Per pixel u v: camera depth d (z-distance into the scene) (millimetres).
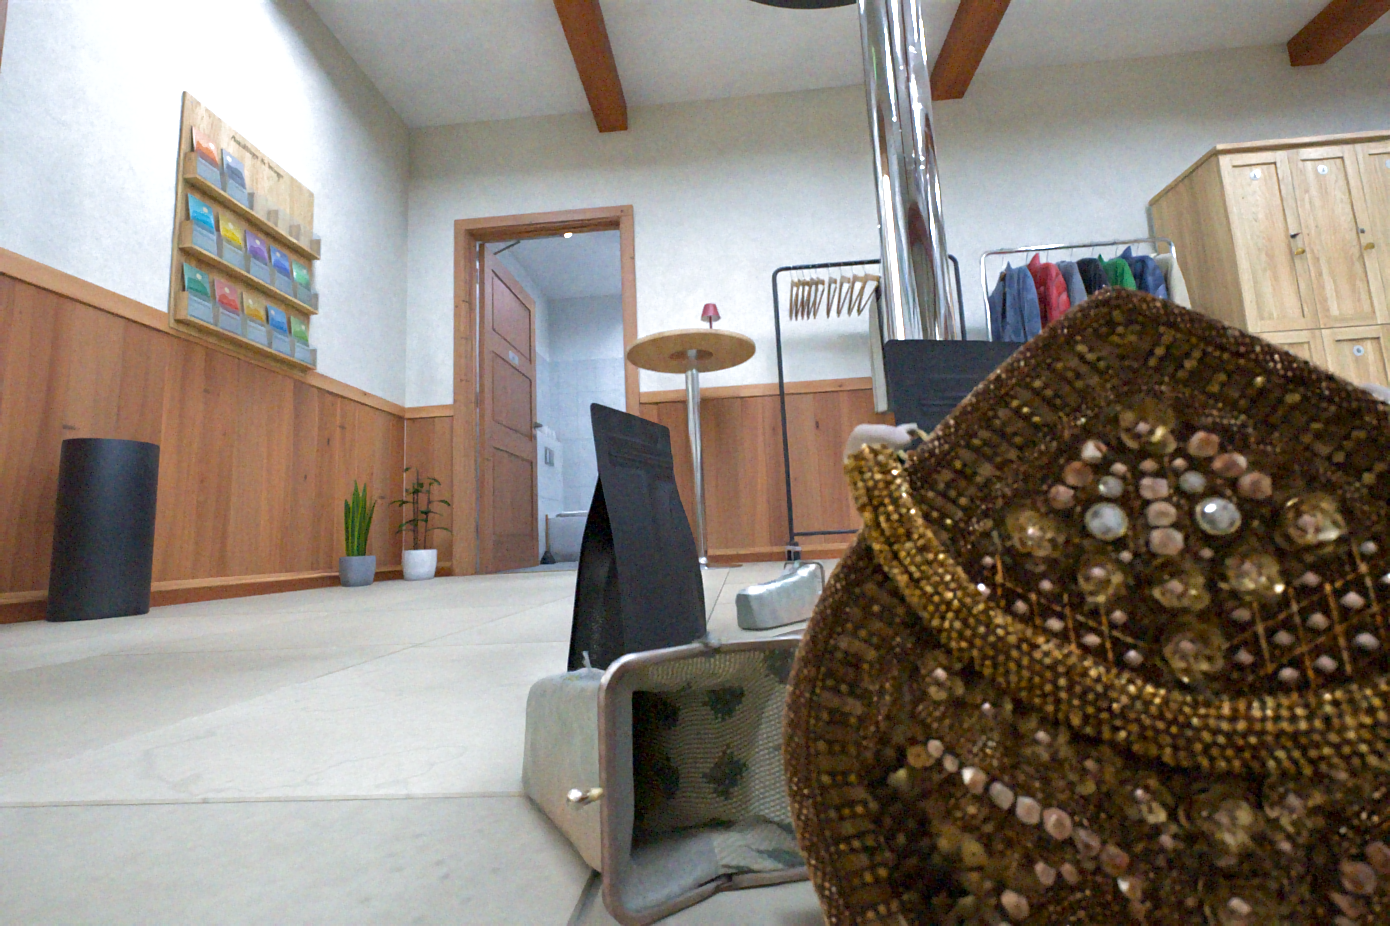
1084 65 3489
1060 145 3440
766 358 3409
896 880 148
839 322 3404
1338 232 2778
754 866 215
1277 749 123
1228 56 3433
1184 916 134
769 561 3253
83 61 1840
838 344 3388
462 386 3504
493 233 3671
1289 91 3382
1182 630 144
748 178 3554
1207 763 130
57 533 1566
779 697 230
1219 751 125
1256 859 133
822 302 3426
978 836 146
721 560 3273
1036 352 167
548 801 270
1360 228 2763
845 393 3350
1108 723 132
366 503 2841
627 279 3512
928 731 155
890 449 163
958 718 153
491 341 3790
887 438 163
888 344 359
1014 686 139
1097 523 152
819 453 3319
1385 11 3044
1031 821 142
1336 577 141
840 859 153
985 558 158
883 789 153
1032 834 144
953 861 146
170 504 2039
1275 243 2792
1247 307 2757
